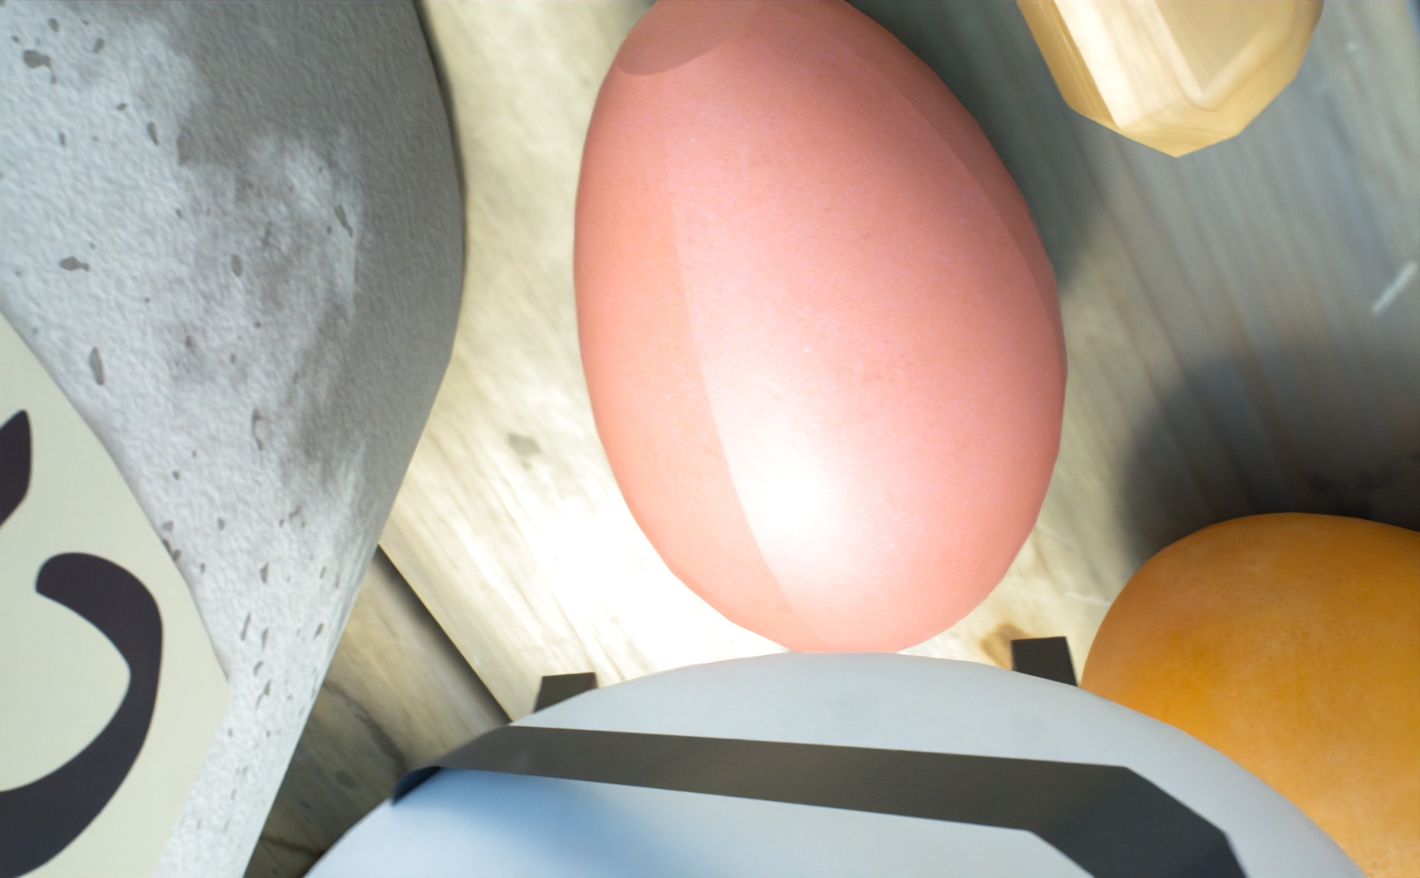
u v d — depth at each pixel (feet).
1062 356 0.761
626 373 0.722
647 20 0.718
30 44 0.661
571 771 0.305
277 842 1.472
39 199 0.651
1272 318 0.832
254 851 1.494
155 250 0.693
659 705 0.347
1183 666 0.780
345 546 0.855
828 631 0.753
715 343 0.693
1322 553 0.796
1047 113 0.800
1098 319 0.863
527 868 0.311
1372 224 0.785
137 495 0.679
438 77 0.900
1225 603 0.786
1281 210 0.794
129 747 0.678
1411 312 0.807
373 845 0.349
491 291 0.985
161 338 0.693
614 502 1.066
